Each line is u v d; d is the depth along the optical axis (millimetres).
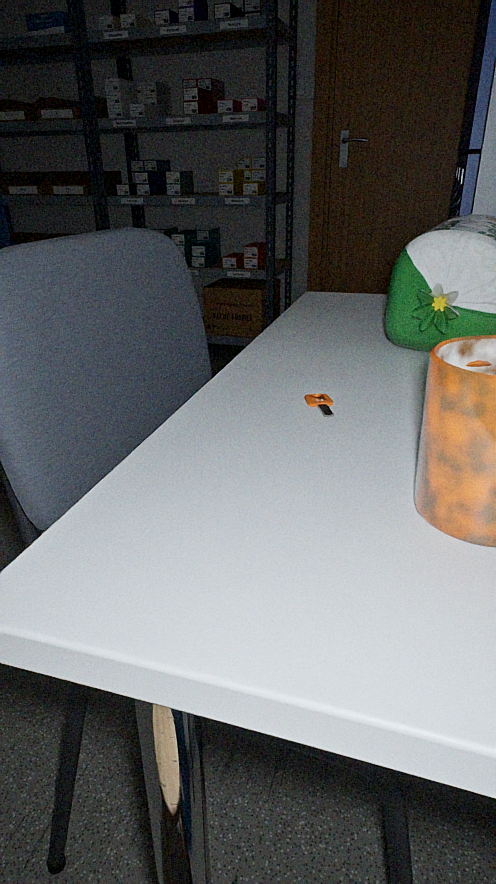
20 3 2997
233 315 2939
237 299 2896
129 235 754
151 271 779
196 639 250
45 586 284
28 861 850
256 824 888
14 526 1640
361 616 261
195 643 248
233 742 1012
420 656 239
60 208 3404
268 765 973
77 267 651
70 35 2592
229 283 3014
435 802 915
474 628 253
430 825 884
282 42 2690
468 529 302
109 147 3164
